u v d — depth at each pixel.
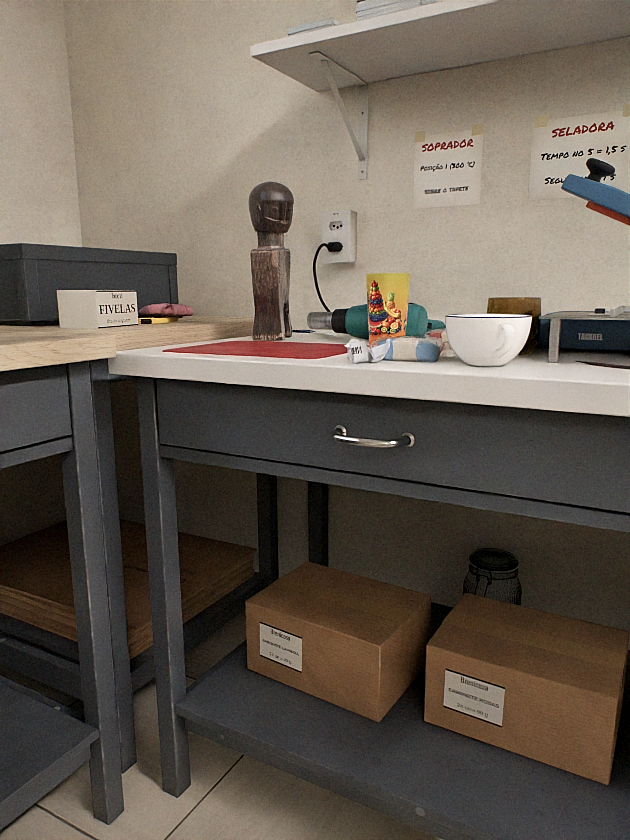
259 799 1.197
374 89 1.405
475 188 1.337
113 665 1.212
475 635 1.109
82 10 1.769
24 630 1.419
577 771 0.986
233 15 1.542
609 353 0.966
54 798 1.202
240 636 1.760
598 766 0.967
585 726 0.966
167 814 1.164
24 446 0.933
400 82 1.375
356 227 1.482
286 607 1.211
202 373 0.943
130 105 1.746
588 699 0.956
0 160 1.680
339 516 1.654
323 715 1.130
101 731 1.101
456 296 1.399
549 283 1.300
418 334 1.184
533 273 1.312
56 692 1.520
